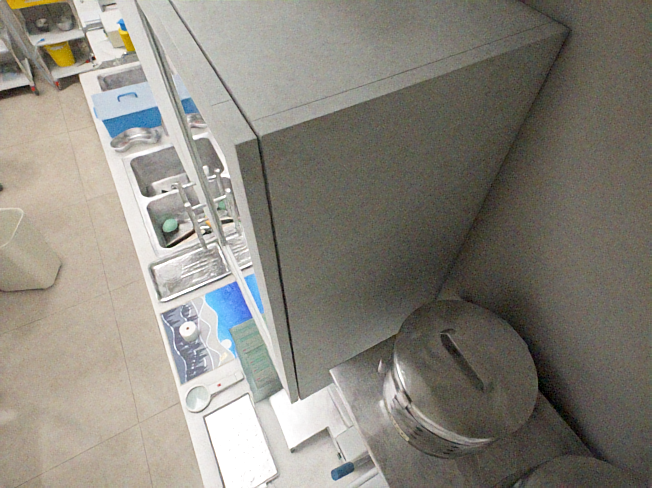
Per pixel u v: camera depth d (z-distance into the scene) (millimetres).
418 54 347
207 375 1463
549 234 474
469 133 411
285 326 541
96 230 2988
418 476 547
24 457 2133
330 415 1325
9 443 2171
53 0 3487
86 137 3592
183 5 395
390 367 523
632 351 438
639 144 355
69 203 3141
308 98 311
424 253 582
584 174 408
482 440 440
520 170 476
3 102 3861
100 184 3261
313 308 537
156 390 2315
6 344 2483
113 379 2354
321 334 620
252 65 337
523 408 454
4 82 3813
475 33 366
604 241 417
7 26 3881
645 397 447
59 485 2059
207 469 1293
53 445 2162
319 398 1355
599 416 517
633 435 482
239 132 290
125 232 2978
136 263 2819
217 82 326
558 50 382
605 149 381
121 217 3062
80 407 2268
